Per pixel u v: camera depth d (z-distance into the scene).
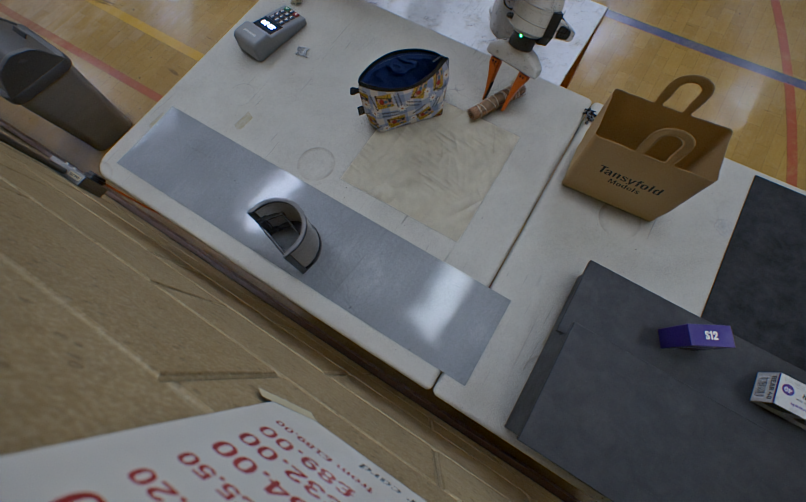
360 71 0.941
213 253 1.580
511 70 0.929
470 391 0.690
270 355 0.529
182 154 0.874
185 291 0.589
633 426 0.530
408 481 0.363
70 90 1.509
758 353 0.627
